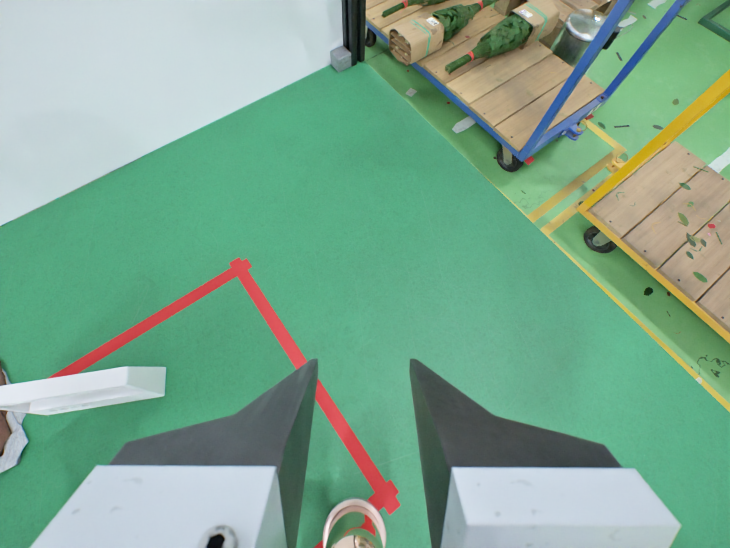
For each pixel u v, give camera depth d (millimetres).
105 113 473
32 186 489
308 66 613
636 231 1229
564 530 60
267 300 468
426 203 528
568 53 1598
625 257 1420
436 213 522
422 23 1462
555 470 69
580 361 443
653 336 1297
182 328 452
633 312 1332
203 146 564
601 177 1569
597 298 475
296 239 503
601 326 460
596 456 75
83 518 60
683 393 430
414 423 413
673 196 1287
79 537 58
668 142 1377
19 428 402
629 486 66
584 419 417
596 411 421
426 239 505
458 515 65
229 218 514
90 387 347
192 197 527
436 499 84
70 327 450
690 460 402
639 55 1298
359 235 506
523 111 1435
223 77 535
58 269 480
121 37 419
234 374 431
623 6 860
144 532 58
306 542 368
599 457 74
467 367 438
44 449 397
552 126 1407
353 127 583
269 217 516
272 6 497
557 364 441
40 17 364
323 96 608
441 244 503
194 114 553
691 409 423
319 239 503
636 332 458
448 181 544
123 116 490
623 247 1243
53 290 469
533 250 501
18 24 359
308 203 526
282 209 521
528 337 453
